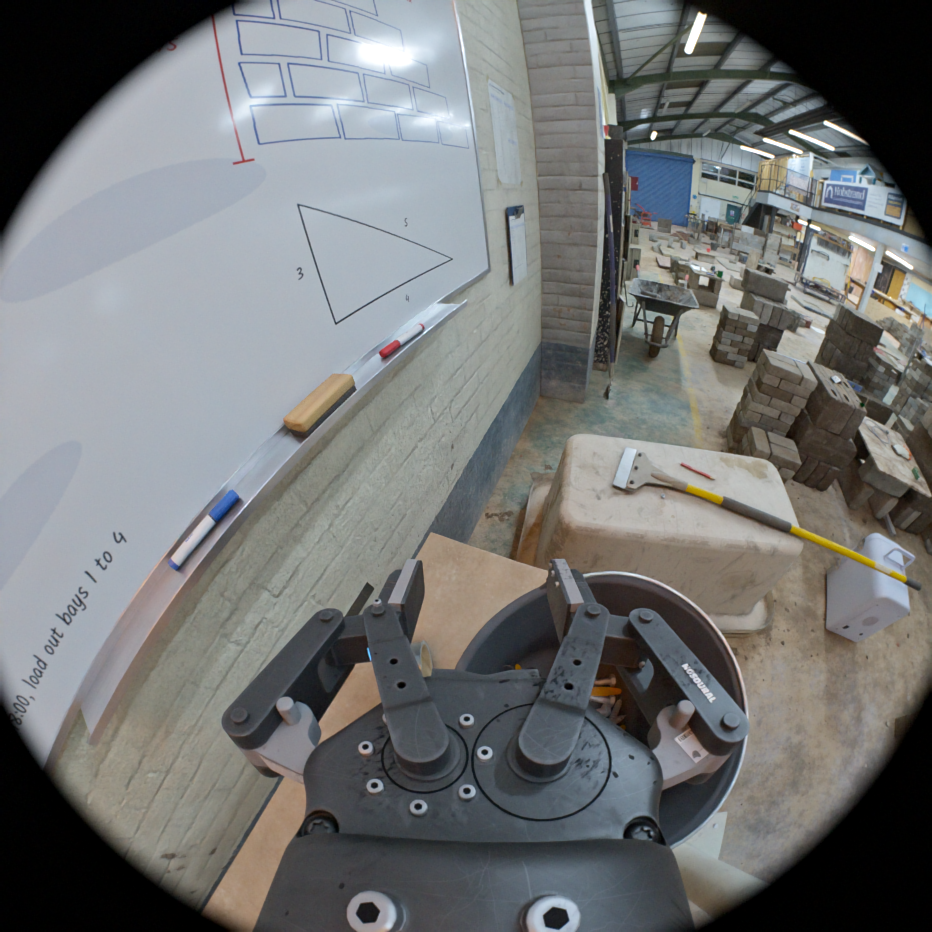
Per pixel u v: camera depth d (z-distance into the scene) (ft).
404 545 3.111
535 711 0.191
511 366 4.877
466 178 2.282
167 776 0.860
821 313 11.223
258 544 1.546
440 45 1.217
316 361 1.600
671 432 5.999
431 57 1.239
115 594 0.781
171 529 1.030
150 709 0.884
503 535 4.948
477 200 2.570
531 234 4.340
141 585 0.894
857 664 2.041
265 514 1.562
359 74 0.948
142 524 0.901
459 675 0.264
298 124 0.891
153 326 0.788
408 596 0.393
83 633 0.620
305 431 1.424
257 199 0.947
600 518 2.994
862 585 2.188
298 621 1.924
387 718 0.188
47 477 0.515
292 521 1.756
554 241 4.706
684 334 9.124
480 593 1.903
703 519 2.765
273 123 0.790
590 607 0.334
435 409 3.043
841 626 2.387
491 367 4.110
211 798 1.109
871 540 2.294
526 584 1.903
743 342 6.923
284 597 1.780
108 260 0.533
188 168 0.617
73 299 0.471
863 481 3.412
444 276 2.486
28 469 0.443
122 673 0.666
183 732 1.044
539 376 6.882
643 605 1.018
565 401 7.081
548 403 7.097
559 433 6.373
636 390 7.111
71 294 0.458
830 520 3.795
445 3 0.922
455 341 3.059
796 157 14.858
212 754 1.205
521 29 1.944
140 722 0.810
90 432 0.657
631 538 2.849
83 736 0.489
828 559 3.353
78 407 0.597
